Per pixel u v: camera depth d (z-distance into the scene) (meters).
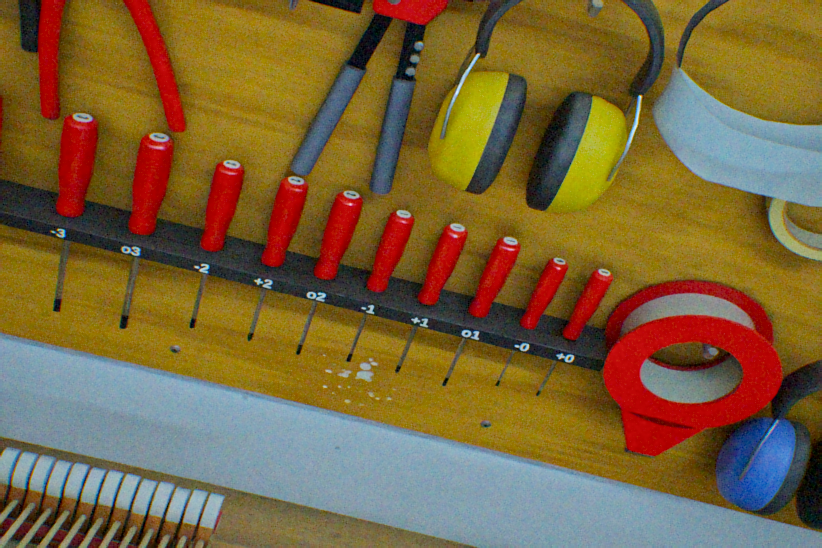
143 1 0.806
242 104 0.873
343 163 0.896
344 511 1.197
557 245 0.923
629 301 0.941
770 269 0.914
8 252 0.996
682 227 0.898
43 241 0.983
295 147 0.892
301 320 1.007
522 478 1.133
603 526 1.164
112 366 1.099
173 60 0.856
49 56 0.841
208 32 0.838
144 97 0.879
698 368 0.977
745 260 0.911
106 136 0.906
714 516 1.134
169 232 0.939
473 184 0.800
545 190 0.791
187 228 0.950
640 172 0.870
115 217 0.939
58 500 0.986
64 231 0.915
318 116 0.847
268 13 0.822
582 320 0.930
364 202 0.918
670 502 1.129
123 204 0.948
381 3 0.782
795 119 0.828
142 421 1.144
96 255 0.986
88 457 1.177
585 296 0.914
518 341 0.934
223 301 1.003
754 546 1.154
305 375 1.050
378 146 0.860
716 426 1.030
